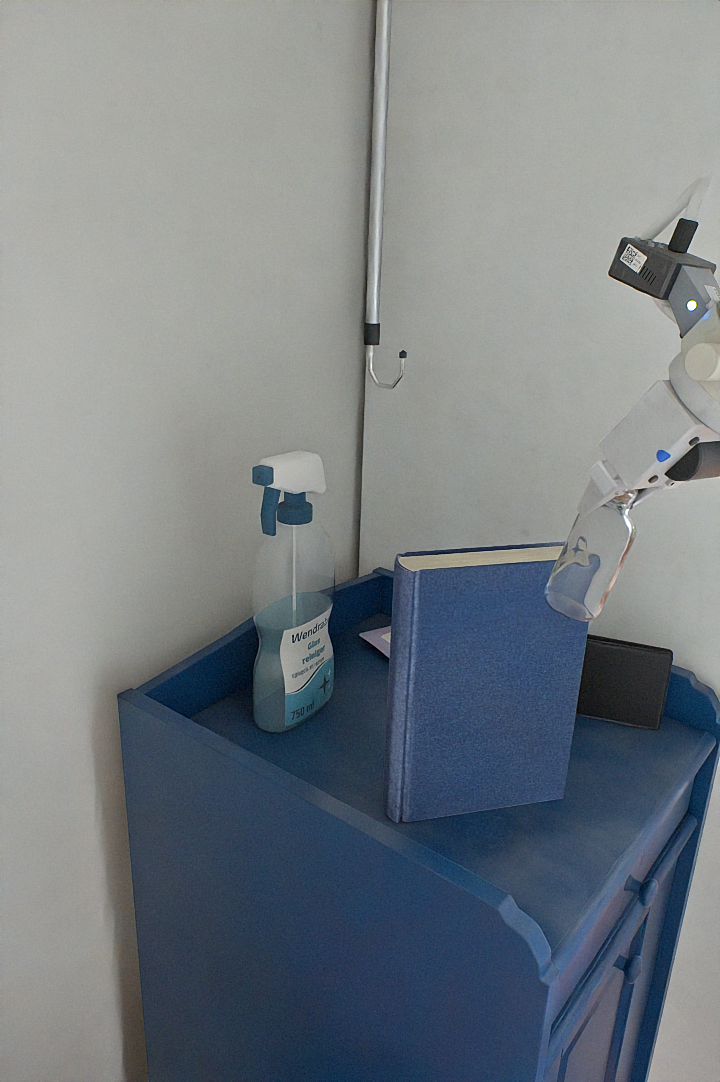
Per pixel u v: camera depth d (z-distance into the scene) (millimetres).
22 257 678
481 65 860
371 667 971
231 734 836
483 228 907
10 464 714
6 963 845
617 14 771
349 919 669
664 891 915
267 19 815
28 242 679
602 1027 850
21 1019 879
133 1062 1046
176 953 856
